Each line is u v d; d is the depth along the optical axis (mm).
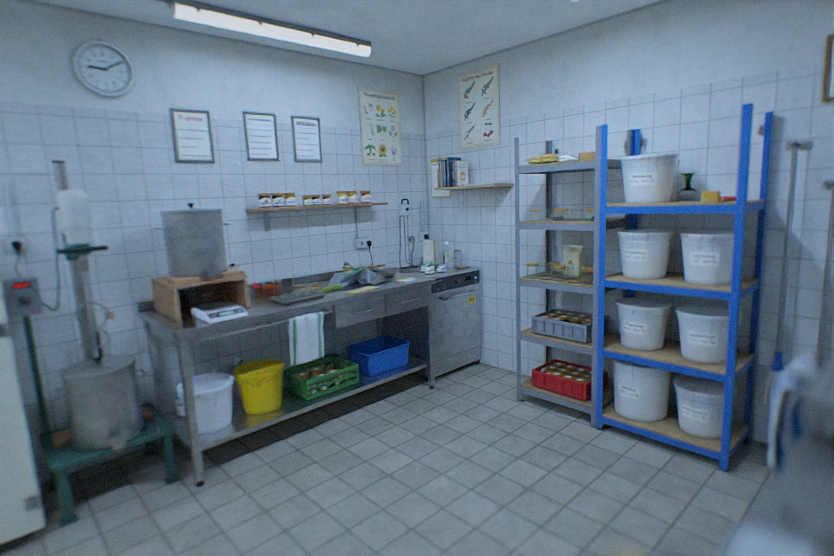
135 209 2803
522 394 3509
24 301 2325
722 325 2467
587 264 3335
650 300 2911
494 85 3681
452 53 3614
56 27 2486
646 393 2772
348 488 2456
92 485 2583
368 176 3917
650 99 2889
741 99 2560
